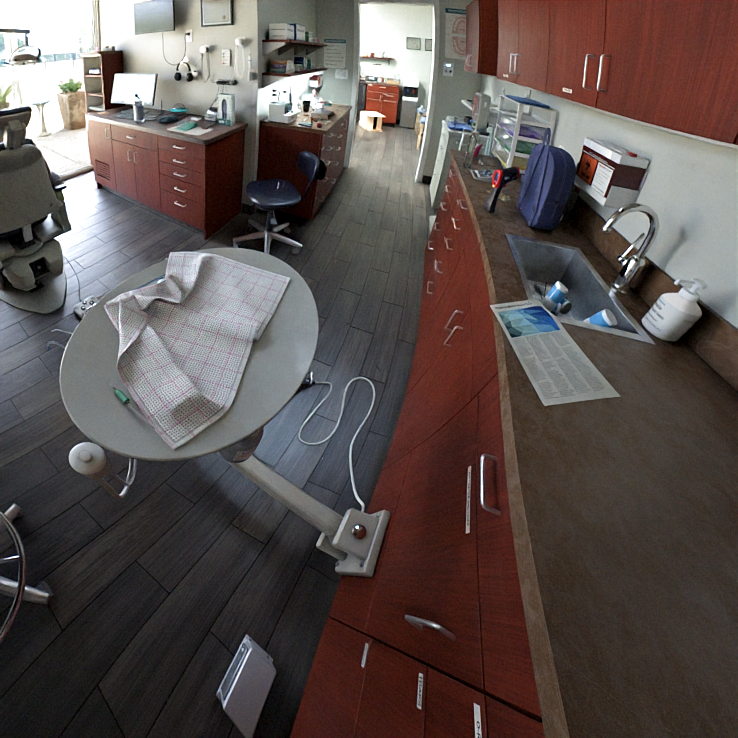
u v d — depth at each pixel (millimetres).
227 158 2344
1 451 661
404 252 1804
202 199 2208
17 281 1398
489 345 357
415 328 1139
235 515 470
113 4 3308
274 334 578
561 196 462
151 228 2504
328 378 1023
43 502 485
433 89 2592
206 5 2471
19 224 1397
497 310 369
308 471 594
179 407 405
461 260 827
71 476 623
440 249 1217
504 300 383
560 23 438
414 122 5252
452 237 1058
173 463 717
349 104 3354
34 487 540
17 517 393
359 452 604
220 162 2272
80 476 629
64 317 1523
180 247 2229
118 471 672
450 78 2432
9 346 1256
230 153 2368
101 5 3462
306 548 298
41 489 538
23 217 1397
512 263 476
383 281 1580
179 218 2428
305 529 364
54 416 898
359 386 926
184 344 573
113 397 440
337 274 1746
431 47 4678
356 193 2831
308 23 3179
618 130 306
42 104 5323
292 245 2138
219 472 663
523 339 262
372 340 1168
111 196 3105
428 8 4528
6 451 668
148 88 2882
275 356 518
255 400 420
